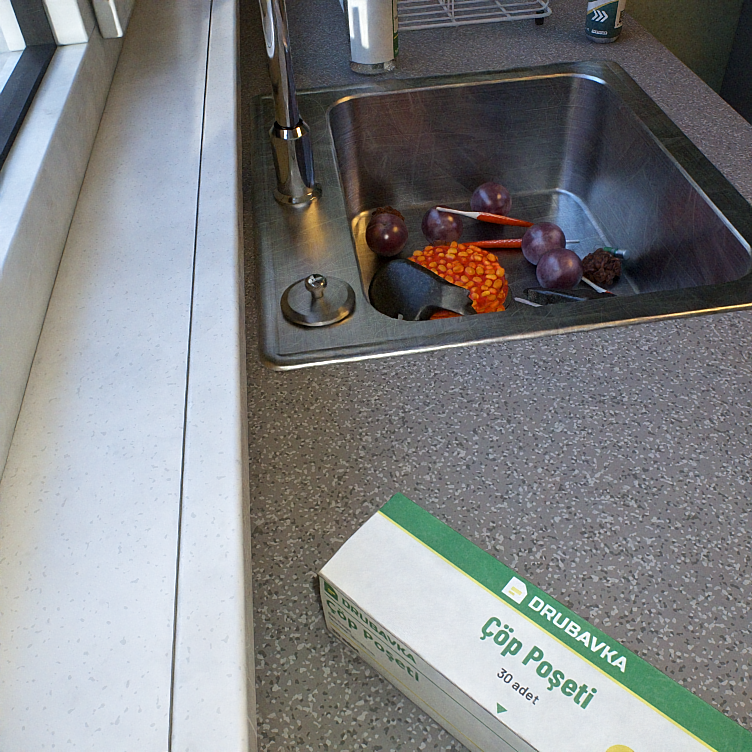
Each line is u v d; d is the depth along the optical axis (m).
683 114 0.904
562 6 1.185
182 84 0.692
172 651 0.300
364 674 0.433
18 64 0.598
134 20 0.825
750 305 0.643
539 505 0.511
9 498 0.358
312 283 0.650
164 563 0.329
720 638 0.437
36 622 0.311
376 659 0.419
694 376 0.590
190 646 0.301
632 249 0.941
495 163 1.066
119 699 0.286
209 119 0.637
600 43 1.071
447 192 1.086
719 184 0.782
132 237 0.513
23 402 0.404
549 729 0.339
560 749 0.333
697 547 0.481
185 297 0.463
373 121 1.002
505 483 0.525
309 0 1.257
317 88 0.992
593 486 0.519
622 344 0.620
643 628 0.444
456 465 0.538
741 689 0.415
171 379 0.412
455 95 0.993
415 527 0.421
